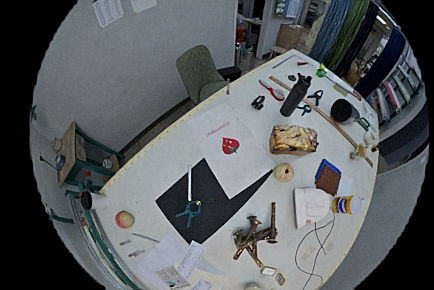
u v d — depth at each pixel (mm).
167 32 835
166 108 1502
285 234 352
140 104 1148
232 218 391
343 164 481
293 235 347
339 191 417
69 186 406
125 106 1005
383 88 1308
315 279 205
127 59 736
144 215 370
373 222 496
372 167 449
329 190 412
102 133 913
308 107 652
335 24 1517
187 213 391
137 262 248
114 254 232
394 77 845
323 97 710
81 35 262
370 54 2885
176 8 702
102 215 324
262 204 416
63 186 329
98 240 200
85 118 667
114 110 918
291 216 387
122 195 396
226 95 676
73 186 458
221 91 690
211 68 1189
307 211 349
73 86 432
